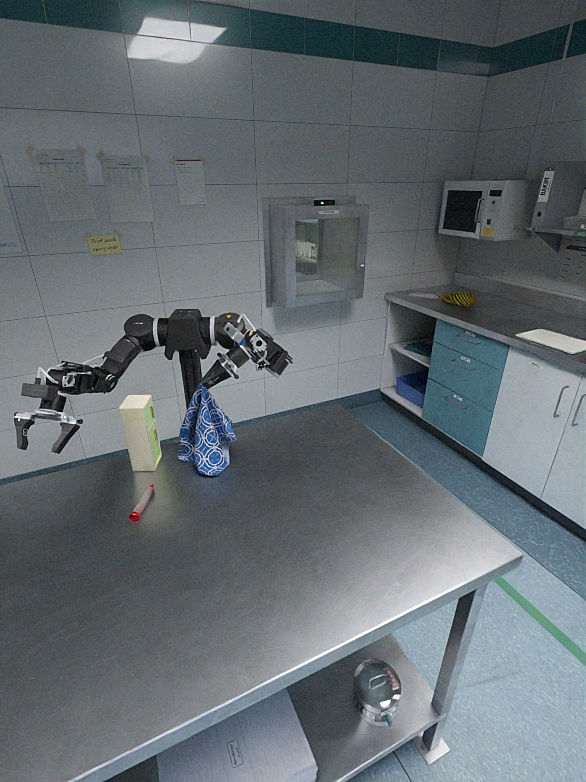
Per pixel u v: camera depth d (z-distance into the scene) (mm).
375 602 834
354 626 790
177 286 2414
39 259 2073
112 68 1896
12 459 2412
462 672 1580
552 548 2106
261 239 2513
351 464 1237
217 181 2277
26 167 1908
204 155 2198
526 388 2211
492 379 2395
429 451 2859
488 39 2614
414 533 995
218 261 2456
